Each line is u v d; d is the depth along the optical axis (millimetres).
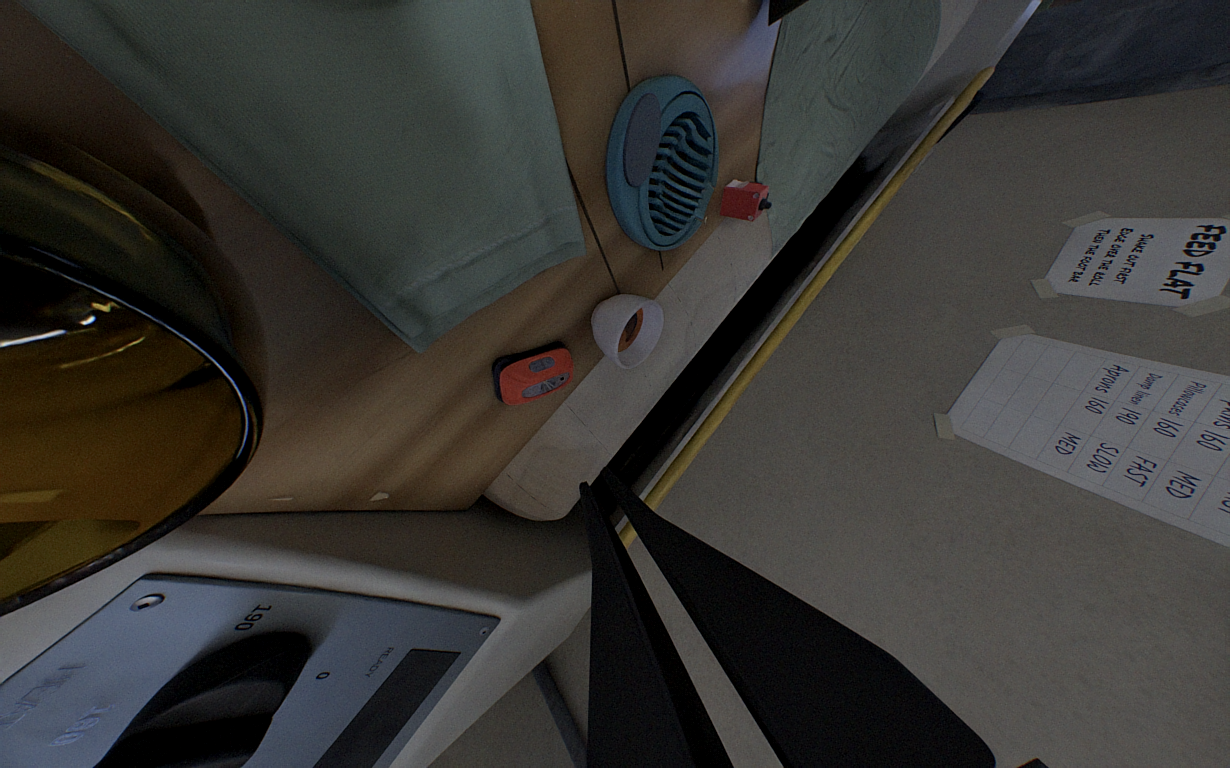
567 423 271
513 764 456
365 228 103
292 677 133
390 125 95
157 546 115
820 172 365
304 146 87
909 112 575
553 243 158
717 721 407
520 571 234
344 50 84
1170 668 343
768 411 572
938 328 548
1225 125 573
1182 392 429
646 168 165
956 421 475
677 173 211
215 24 72
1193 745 326
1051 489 416
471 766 471
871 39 344
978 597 390
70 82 74
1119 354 462
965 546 412
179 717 115
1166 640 350
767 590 53
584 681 470
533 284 179
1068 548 390
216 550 123
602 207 188
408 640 167
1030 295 530
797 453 522
